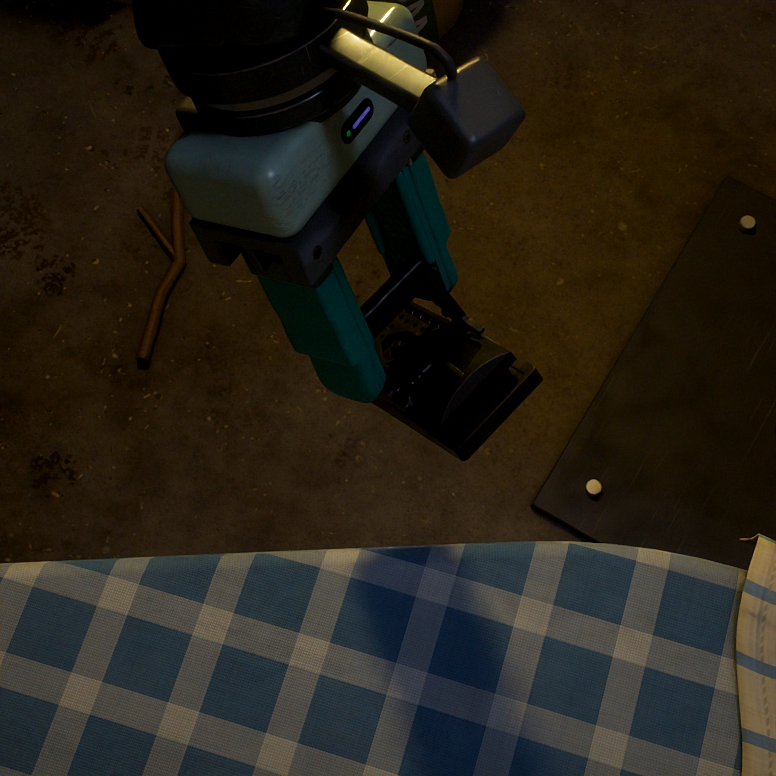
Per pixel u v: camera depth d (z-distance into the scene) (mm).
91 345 1612
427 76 418
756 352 1587
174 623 628
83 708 616
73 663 623
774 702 612
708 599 629
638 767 605
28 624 629
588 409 1566
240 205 455
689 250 1631
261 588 633
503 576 634
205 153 455
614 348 1604
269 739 610
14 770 607
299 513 1541
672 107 1711
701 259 1627
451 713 613
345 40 430
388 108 482
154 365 1603
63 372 1601
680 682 617
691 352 1587
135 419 1581
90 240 1658
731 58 1734
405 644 624
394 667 620
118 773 606
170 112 1717
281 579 634
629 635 624
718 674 618
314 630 626
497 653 622
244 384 1594
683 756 606
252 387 1593
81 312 1627
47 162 1695
